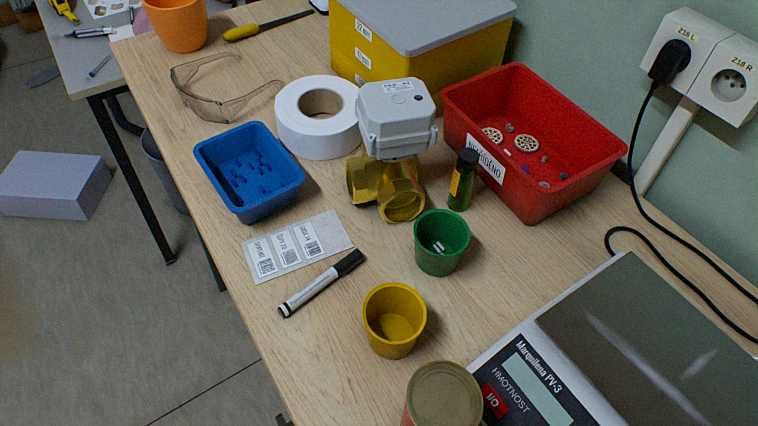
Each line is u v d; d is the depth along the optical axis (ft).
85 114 7.132
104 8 4.435
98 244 5.685
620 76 2.454
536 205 2.233
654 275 1.919
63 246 5.651
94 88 3.731
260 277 2.139
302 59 3.217
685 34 1.977
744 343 2.023
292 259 2.205
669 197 2.477
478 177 2.582
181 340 4.970
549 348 1.760
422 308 1.867
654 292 1.870
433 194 2.495
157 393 4.625
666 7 2.141
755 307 2.134
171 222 5.925
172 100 2.905
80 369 4.746
